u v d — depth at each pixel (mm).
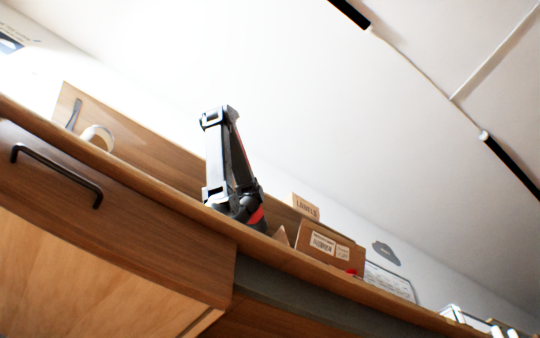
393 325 728
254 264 611
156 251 471
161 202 548
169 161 1418
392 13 1788
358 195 2515
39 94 1395
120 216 474
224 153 786
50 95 1439
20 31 1599
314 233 917
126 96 1831
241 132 2207
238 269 577
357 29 1842
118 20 1788
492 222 2725
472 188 2499
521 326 3184
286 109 2118
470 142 2262
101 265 448
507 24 1793
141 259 445
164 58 1923
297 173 2395
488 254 2975
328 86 2034
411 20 1806
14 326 583
